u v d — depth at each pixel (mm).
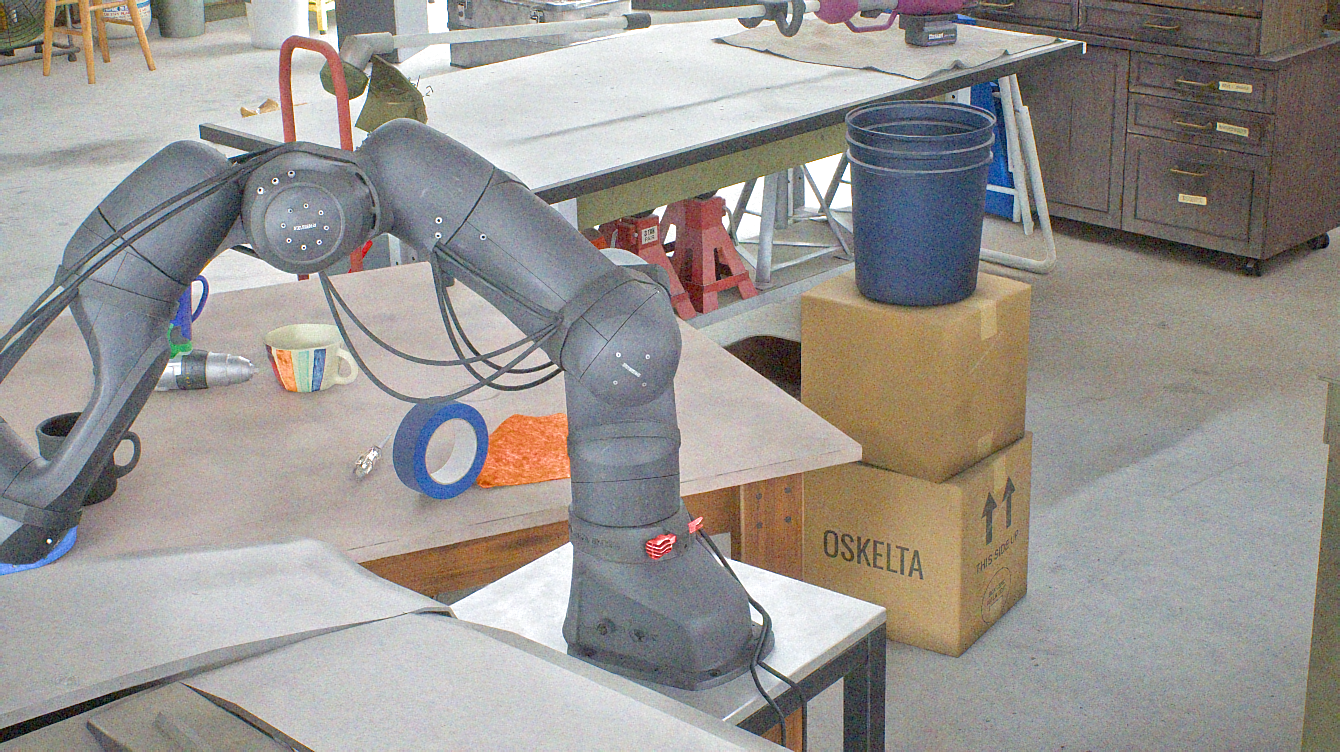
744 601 2049
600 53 5027
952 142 3442
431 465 2525
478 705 1207
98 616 1300
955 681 3599
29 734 1185
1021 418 3741
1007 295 3609
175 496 2457
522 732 1175
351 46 4045
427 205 1880
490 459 2496
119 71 8781
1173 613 3817
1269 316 5377
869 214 3536
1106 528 4175
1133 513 4240
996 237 6117
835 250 5160
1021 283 3665
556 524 2473
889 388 3576
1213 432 4640
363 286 3215
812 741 3422
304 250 1815
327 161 1839
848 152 3578
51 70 8841
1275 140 5521
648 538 2014
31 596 1307
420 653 1278
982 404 3613
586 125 4320
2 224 6557
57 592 1317
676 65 4868
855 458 2548
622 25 4426
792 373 4989
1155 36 5673
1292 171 5629
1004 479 3705
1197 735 3405
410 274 3267
